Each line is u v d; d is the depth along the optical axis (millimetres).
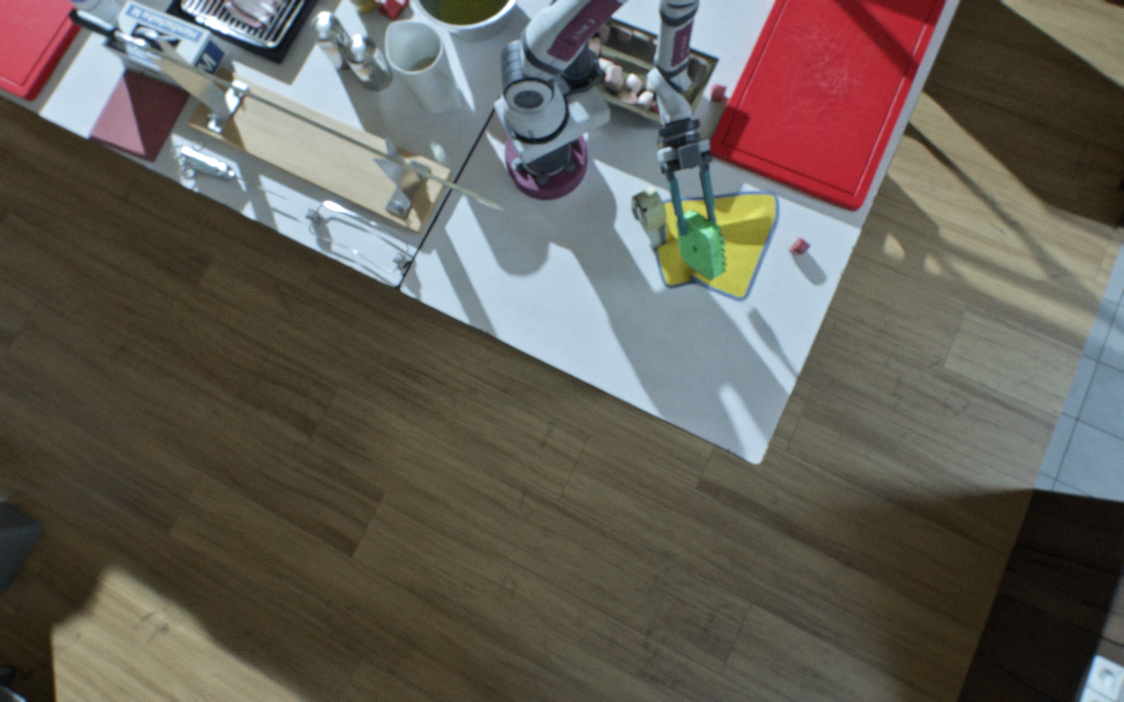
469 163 1168
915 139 1871
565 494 1756
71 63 1282
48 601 1816
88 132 1247
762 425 1035
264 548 1795
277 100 1204
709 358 1063
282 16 1260
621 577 1703
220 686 1732
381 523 1782
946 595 1630
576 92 973
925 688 1593
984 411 1709
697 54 1102
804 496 1704
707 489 1728
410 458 1811
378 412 1844
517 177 1105
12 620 1814
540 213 1138
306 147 1179
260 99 1026
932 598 1631
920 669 1602
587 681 1660
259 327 1925
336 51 1166
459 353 1858
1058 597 1423
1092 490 1650
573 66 932
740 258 1091
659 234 1112
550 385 1818
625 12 1202
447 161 1172
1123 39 1878
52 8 1288
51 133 2119
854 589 1650
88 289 1996
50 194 2074
